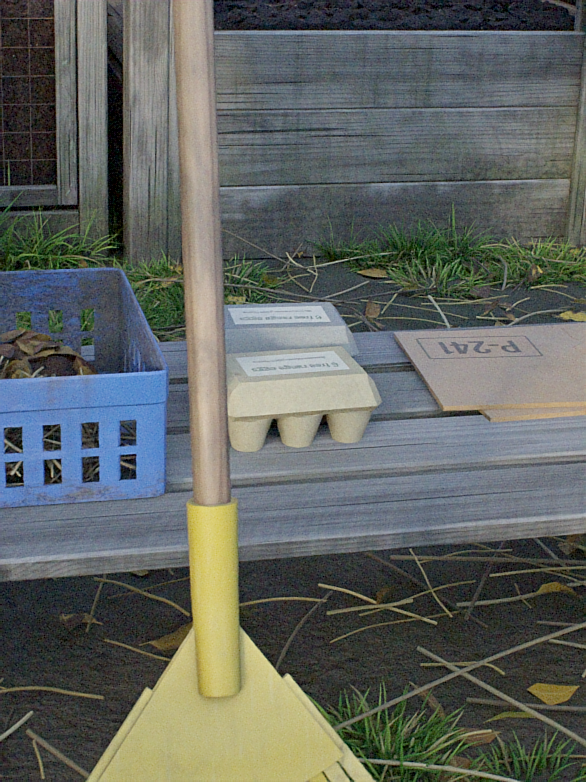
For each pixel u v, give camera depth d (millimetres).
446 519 1354
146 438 1346
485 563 1842
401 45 2846
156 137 2770
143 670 1596
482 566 1834
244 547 1302
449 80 2893
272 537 1310
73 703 1535
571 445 1514
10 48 2726
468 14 3033
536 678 1610
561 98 2961
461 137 2941
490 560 1789
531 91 2941
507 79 2920
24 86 2758
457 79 2896
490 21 2974
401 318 2617
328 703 1553
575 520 1374
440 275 2847
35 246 2729
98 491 1354
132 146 2765
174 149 2789
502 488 1417
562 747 1465
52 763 1441
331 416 1488
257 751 973
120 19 2995
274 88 2818
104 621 1684
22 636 1648
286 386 1454
